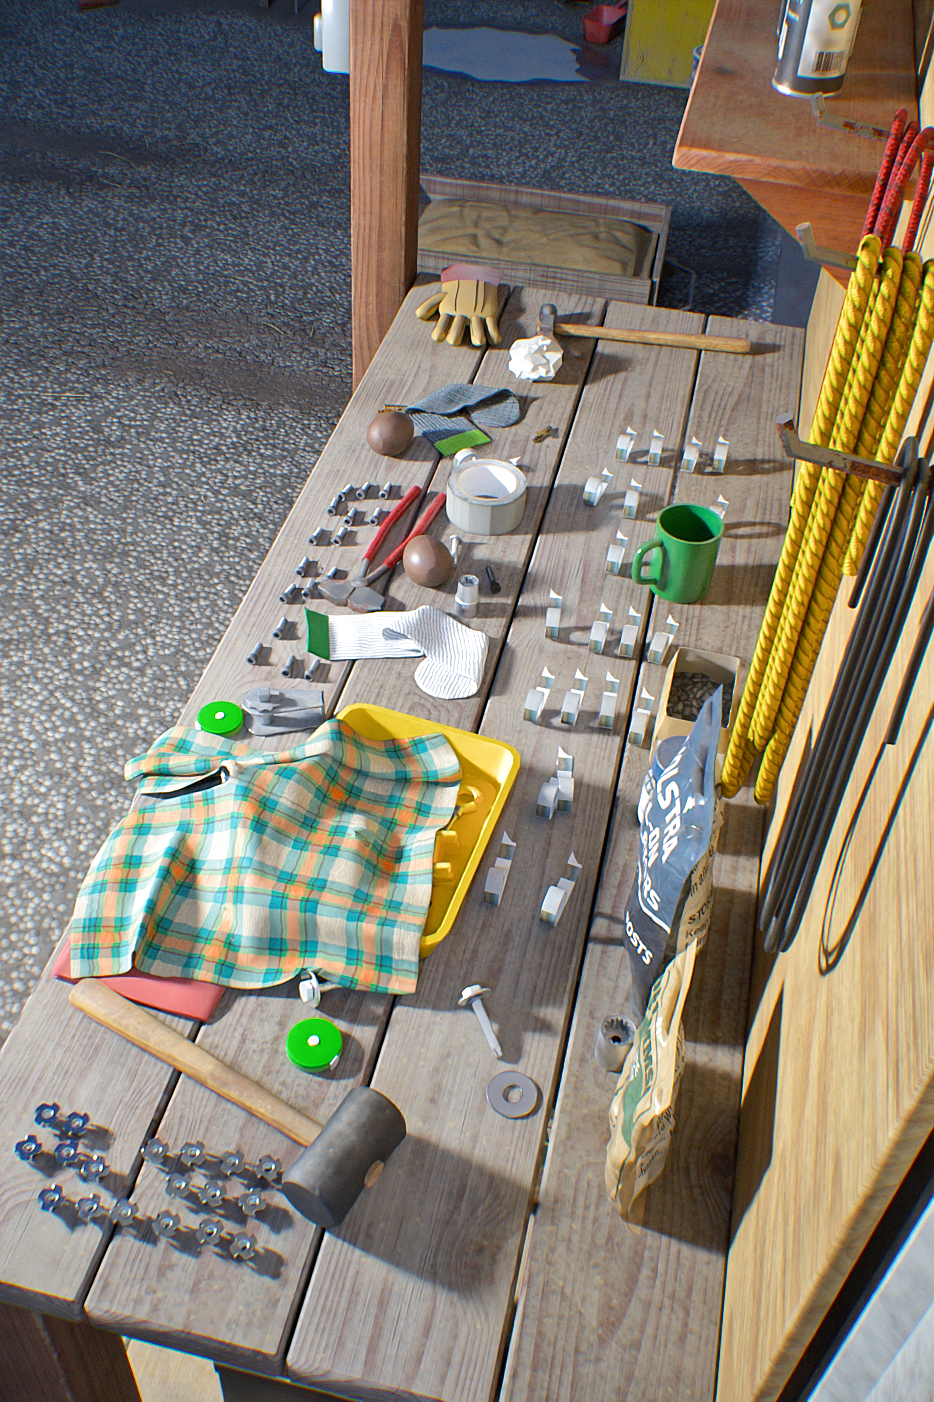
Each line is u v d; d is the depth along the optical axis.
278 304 3.868
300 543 1.724
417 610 1.605
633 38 5.121
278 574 1.678
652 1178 1.107
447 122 4.872
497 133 4.805
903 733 0.780
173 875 1.310
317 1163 1.065
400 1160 1.132
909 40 1.390
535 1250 1.081
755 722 1.133
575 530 1.767
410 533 1.752
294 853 1.301
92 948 1.258
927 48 1.285
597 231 3.800
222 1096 1.167
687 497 1.829
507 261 3.600
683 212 4.412
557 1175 1.127
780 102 1.252
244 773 1.349
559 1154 1.141
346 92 5.037
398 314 2.157
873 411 0.855
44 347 3.649
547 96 5.090
